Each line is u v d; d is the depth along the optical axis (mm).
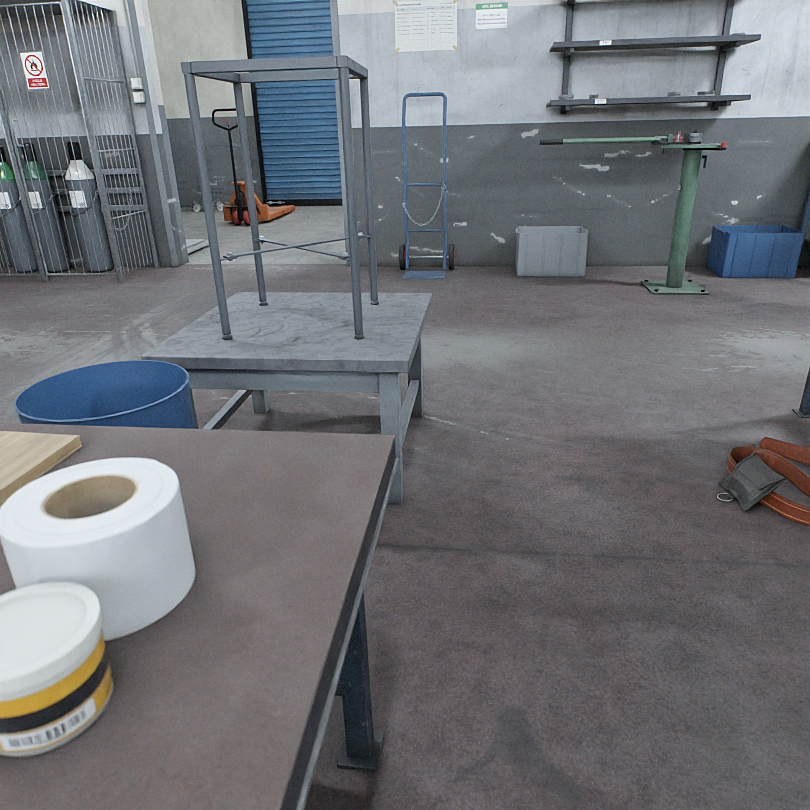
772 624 1359
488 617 1402
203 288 4450
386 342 1754
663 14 4125
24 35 4631
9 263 5372
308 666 531
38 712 445
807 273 4414
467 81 4416
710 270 4574
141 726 481
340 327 1898
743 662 1266
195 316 3773
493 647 1321
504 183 4656
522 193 4670
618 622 1378
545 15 4204
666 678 1235
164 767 449
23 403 1337
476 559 1591
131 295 4313
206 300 4128
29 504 574
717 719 1147
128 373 1521
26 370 2972
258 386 1746
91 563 530
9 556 540
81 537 526
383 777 1061
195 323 1979
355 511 745
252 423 2367
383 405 1713
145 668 533
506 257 4869
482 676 1252
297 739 468
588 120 4425
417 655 1306
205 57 8573
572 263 4451
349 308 2097
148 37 4656
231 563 661
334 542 690
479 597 1462
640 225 4662
